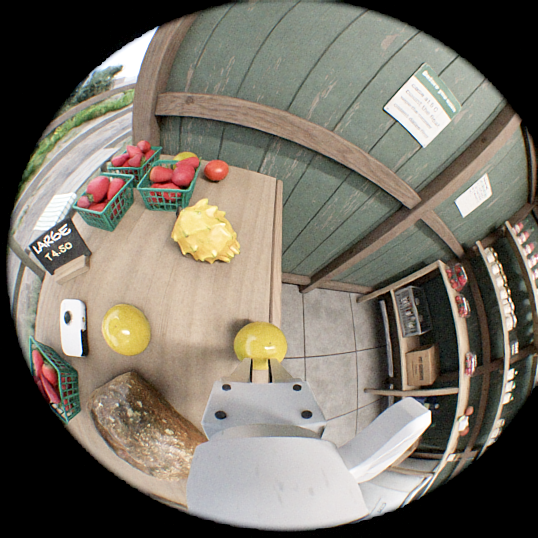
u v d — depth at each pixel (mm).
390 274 1242
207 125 332
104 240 183
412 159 399
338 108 299
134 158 190
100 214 147
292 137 357
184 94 202
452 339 860
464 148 268
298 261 1040
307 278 1226
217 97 235
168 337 181
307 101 288
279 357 174
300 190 575
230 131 362
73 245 112
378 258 1007
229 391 81
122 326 111
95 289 148
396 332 1386
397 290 1277
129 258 198
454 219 613
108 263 175
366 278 1298
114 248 189
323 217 699
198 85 208
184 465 52
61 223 76
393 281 1384
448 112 181
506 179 239
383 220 694
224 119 295
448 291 758
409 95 197
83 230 160
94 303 139
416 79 135
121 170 205
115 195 166
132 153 191
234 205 339
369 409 1037
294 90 259
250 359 154
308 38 102
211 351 199
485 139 158
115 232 199
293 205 642
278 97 278
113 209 175
